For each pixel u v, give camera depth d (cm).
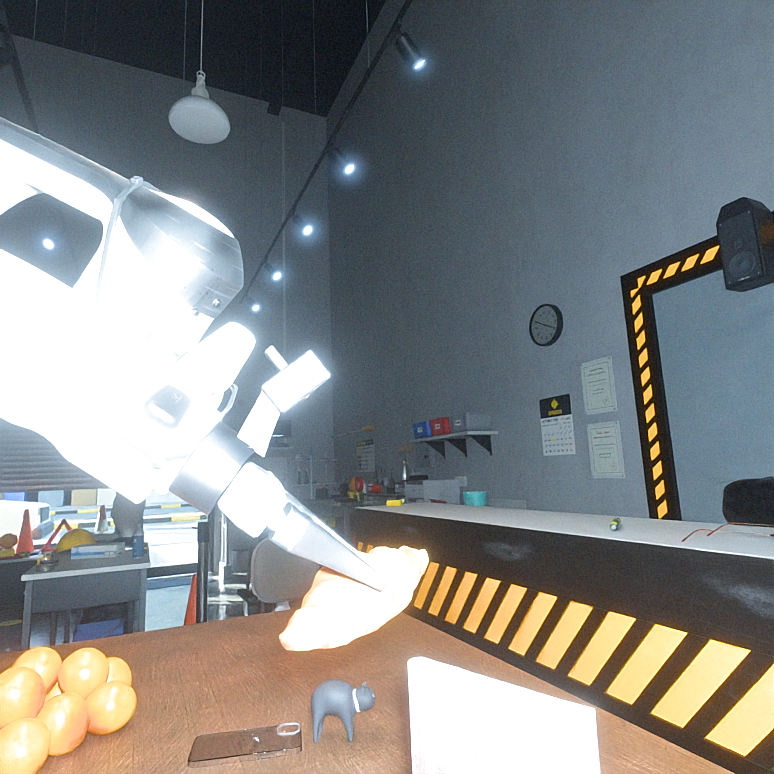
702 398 263.5
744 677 75.4
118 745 80.4
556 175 366.8
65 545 306.3
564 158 360.2
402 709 88.8
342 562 30.6
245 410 726.3
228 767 73.1
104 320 31.8
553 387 362.1
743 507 211.8
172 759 75.8
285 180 812.5
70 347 29.3
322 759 74.2
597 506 323.7
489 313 432.8
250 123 803.7
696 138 273.2
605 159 327.6
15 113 666.9
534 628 116.3
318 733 79.1
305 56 735.8
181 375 26.7
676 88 284.7
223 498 30.1
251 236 773.3
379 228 646.6
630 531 106.5
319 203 831.0
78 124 697.0
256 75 767.1
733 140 255.7
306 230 443.3
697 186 271.7
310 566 272.9
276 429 721.8
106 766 74.6
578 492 338.1
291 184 815.7
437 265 513.5
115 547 288.8
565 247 356.4
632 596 92.9
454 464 473.0
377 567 33.5
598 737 77.2
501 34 431.3
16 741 69.7
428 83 543.8
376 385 638.0
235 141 788.2
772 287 235.8
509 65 420.1
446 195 502.6
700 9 273.7
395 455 583.5
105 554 287.7
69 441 29.3
